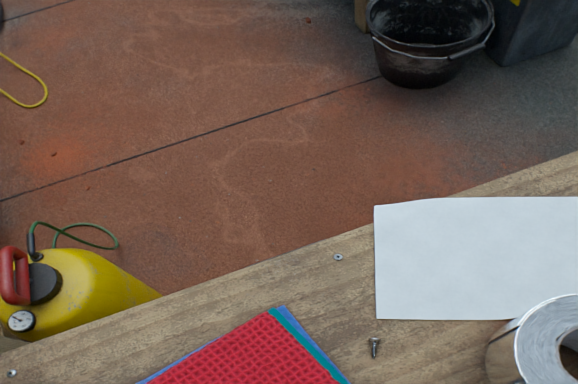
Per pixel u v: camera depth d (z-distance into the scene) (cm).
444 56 149.1
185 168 162.1
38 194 162.7
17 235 155.8
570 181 55.7
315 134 163.8
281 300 52.2
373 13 157.6
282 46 184.5
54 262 102.1
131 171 163.6
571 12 153.4
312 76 175.9
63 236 154.0
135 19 199.6
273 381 46.6
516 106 161.6
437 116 162.6
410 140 159.1
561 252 51.7
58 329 97.9
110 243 151.3
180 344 51.0
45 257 103.2
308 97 171.4
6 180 166.4
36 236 155.0
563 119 157.4
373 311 50.8
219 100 174.6
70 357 51.4
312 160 158.9
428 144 157.7
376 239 54.4
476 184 149.1
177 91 178.5
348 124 164.5
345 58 178.5
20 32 202.4
